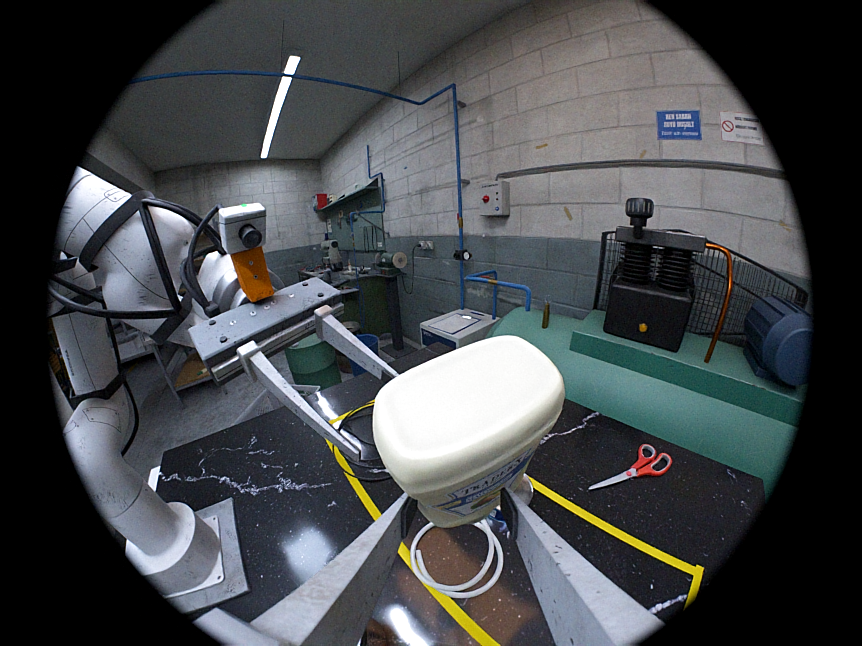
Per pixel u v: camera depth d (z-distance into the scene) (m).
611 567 0.203
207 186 2.685
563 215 1.218
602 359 0.753
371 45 1.220
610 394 0.687
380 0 0.799
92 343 0.157
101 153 0.816
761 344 0.368
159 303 0.164
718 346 0.576
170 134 1.485
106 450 0.123
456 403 0.073
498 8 0.869
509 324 1.075
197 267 2.903
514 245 1.525
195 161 2.343
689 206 0.720
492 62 1.143
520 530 0.072
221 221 0.144
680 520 0.222
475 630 0.168
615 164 0.915
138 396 1.667
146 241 0.135
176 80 0.866
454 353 0.090
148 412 1.478
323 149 3.297
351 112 2.270
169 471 0.336
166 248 0.153
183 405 1.610
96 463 0.104
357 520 0.320
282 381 0.146
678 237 0.532
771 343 0.324
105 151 0.867
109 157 0.950
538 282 1.469
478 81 1.273
